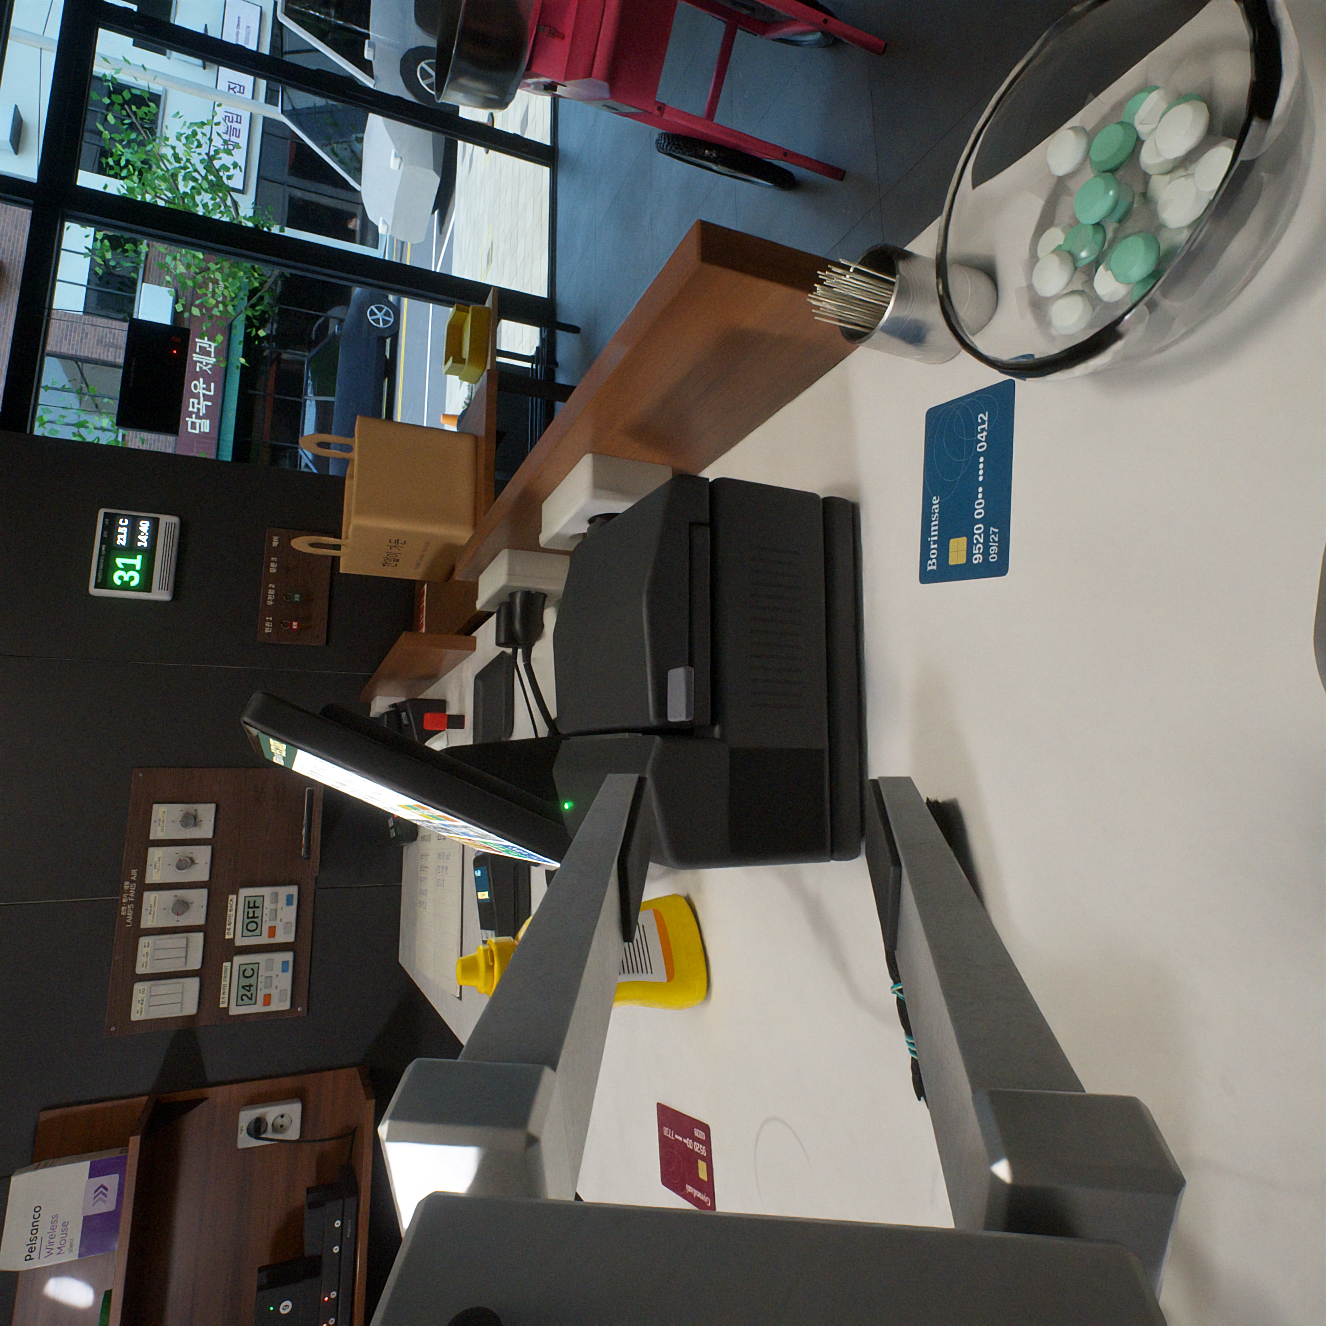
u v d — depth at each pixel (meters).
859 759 0.426
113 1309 1.405
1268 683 0.249
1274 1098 0.241
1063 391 0.325
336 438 1.441
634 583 0.396
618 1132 0.676
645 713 0.380
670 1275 0.080
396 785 0.534
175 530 1.855
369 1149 1.605
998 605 0.349
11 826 1.658
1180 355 0.282
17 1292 1.528
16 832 1.659
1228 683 0.260
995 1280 0.078
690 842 0.372
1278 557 0.249
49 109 3.644
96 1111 1.621
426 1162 0.096
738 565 0.402
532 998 0.120
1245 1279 0.245
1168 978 0.271
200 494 1.917
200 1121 1.687
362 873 1.911
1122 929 0.287
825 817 0.404
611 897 0.149
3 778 1.666
